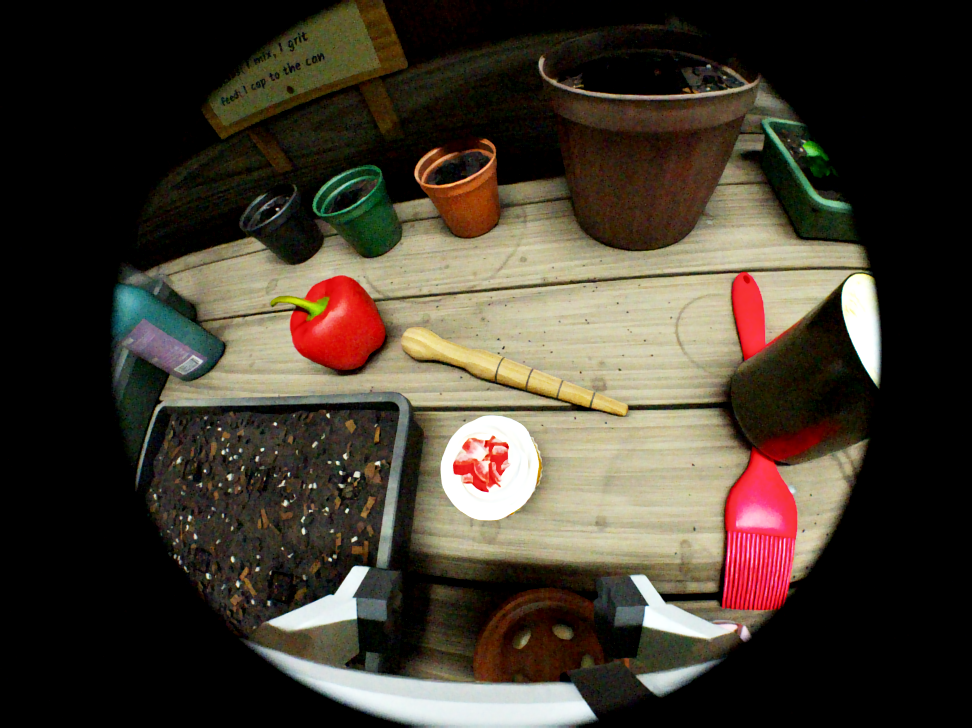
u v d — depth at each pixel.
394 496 0.199
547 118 0.390
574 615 0.187
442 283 0.354
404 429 0.219
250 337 0.387
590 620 0.176
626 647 0.081
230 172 0.469
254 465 0.243
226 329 0.408
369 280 0.384
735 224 0.307
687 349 0.259
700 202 0.270
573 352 0.280
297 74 0.334
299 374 0.338
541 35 0.310
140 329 0.292
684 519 0.203
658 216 0.271
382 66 0.332
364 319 0.285
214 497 0.246
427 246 0.389
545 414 0.260
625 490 0.221
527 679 0.172
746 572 0.174
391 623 0.085
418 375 0.304
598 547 0.208
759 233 0.295
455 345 0.288
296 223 0.392
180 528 0.232
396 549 0.206
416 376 0.304
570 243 0.341
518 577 0.209
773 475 0.193
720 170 0.242
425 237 0.398
